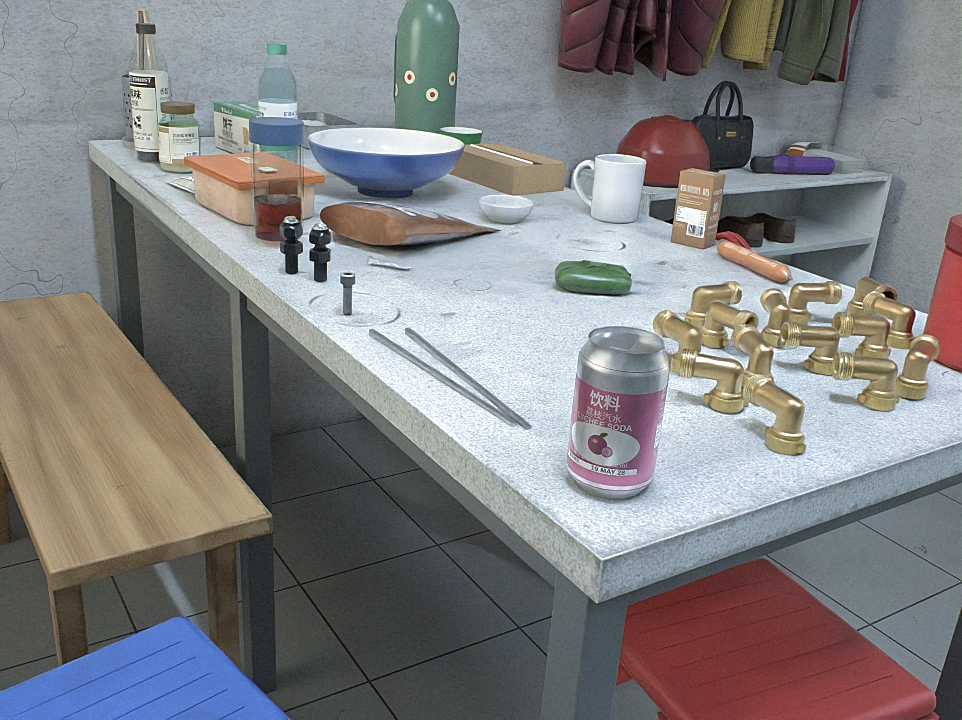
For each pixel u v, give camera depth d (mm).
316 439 2352
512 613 1760
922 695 955
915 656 1719
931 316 1013
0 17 1732
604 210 1489
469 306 1079
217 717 863
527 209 1438
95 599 1720
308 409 2378
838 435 824
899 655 1719
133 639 955
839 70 2632
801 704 928
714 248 1392
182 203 1438
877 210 2848
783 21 2579
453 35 1867
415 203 1537
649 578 658
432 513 2066
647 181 2400
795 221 3004
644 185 2403
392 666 1606
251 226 1340
